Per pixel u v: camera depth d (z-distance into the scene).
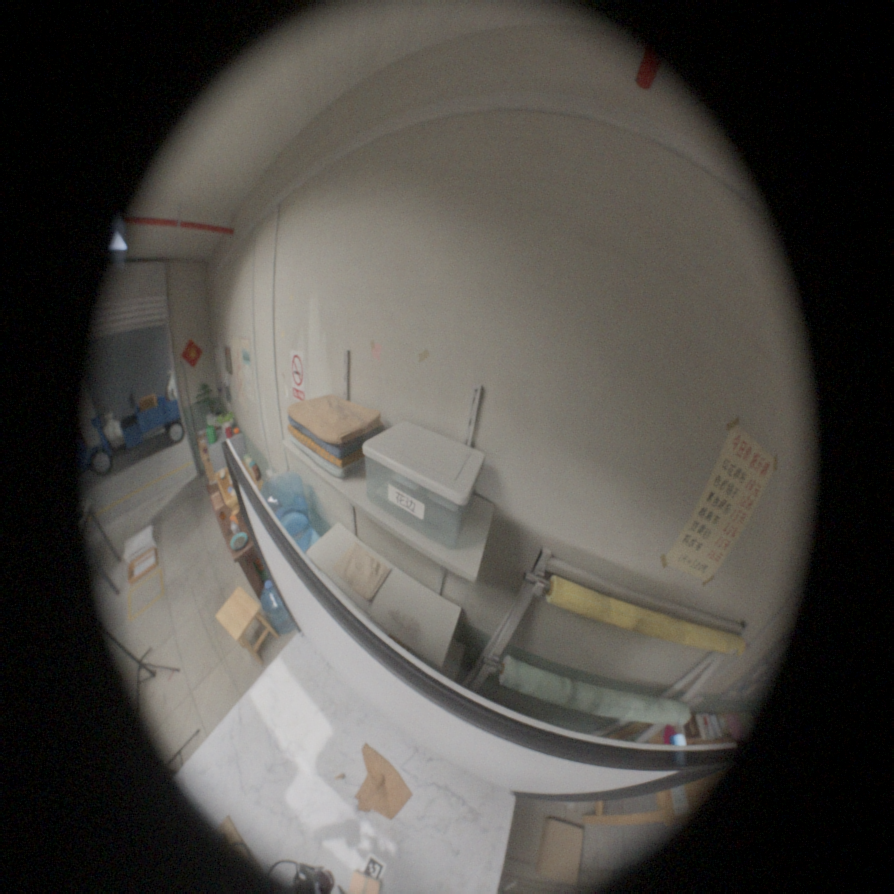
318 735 0.494
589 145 0.222
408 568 0.889
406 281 0.513
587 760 0.106
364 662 0.308
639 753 0.092
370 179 0.439
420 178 0.396
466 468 0.448
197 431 1.752
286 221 0.616
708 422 0.275
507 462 0.553
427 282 0.492
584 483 0.476
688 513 0.347
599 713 0.453
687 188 0.147
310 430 0.499
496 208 0.366
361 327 0.618
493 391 0.513
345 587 0.750
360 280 0.567
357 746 0.518
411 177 0.402
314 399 0.646
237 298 1.033
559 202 0.306
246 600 0.969
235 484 0.444
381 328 0.590
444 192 0.392
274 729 0.427
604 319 0.351
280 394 0.988
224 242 0.990
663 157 0.149
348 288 0.594
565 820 0.492
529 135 0.266
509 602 0.704
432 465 0.426
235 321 1.138
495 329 0.465
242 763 0.260
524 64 0.179
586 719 0.782
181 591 0.899
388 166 0.407
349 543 0.933
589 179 0.257
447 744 0.349
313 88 0.267
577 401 0.432
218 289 1.256
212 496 1.204
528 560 0.615
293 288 0.709
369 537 0.950
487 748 0.240
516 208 0.349
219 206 0.648
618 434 0.405
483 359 0.499
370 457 0.434
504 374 0.489
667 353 0.298
